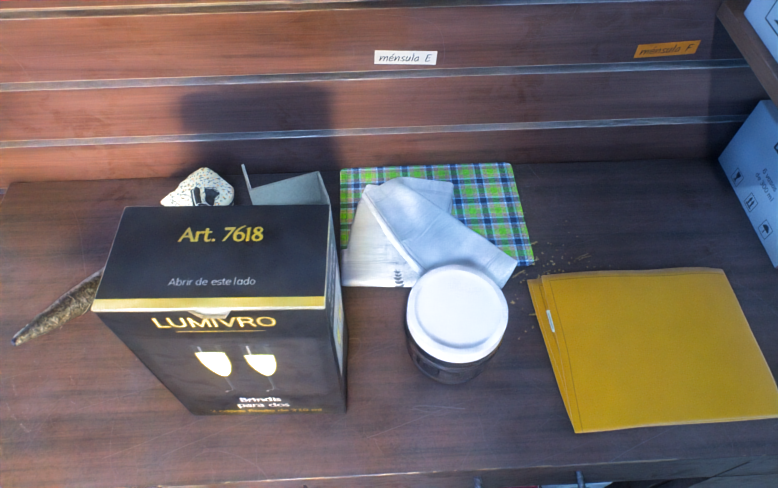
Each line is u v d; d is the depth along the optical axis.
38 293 0.688
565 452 0.575
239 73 0.655
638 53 0.657
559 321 0.650
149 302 0.393
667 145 0.794
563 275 0.687
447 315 0.552
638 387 0.606
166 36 0.609
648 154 0.808
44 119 0.700
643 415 0.590
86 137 0.729
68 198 0.776
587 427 0.582
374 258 0.704
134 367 0.631
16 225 0.749
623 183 0.787
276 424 0.593
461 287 0.571
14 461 0.573
